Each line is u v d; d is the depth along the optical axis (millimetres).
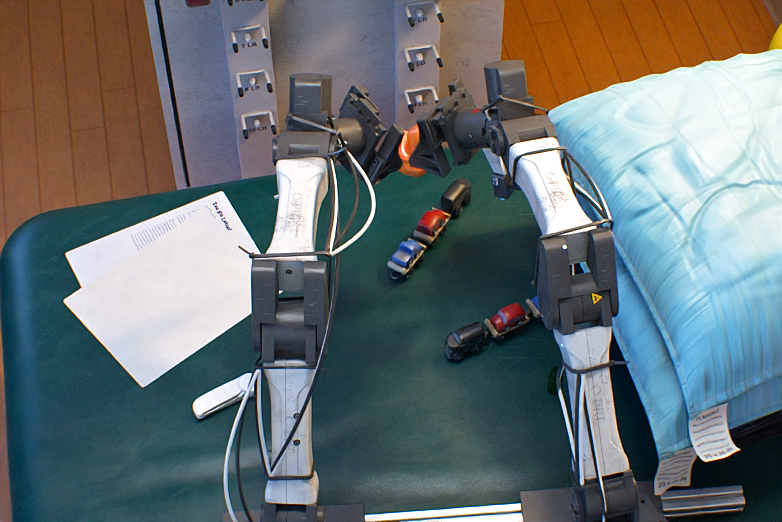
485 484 2160
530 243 2426
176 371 2281
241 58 2687
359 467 2179
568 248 1905
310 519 1924
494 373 2276
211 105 2799
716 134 2081
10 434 2236
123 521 2127
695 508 2100
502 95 2063
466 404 2243
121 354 2298
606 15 3485
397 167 2194
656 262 2000
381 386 2263
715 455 1966
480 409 2237
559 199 1929
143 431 2218
